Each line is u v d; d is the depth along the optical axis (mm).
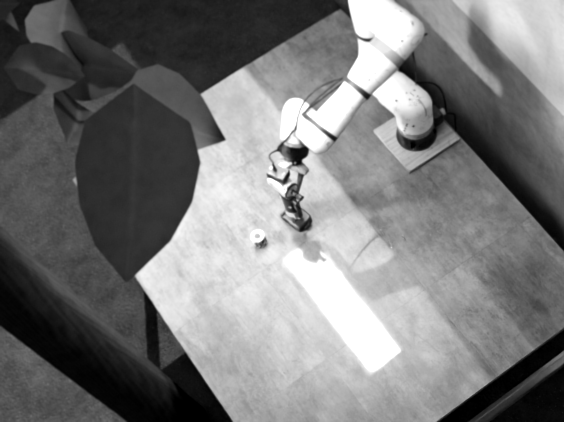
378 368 2983
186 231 3144
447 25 3393
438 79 3858
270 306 3053
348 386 2965
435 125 3208
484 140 3854
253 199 3179
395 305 3049
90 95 1369
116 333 2790
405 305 3049
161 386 3125
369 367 2984
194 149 1059
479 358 2990
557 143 3233
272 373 2981
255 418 2936
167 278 3090
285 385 2968
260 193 3185
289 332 3024
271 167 2836
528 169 3632
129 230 1064
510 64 3142
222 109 3299
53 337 2367
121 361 2773
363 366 2985
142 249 1086
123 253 1074
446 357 2992
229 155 3236
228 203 3175
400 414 2935
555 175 3434
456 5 3203
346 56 3363
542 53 2880
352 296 3061
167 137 1040
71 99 1322
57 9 1346
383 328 3025
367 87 2665
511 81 3229
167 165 1051
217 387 2969
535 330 3018
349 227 3139
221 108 3300
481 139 3877
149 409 3101
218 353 3005
